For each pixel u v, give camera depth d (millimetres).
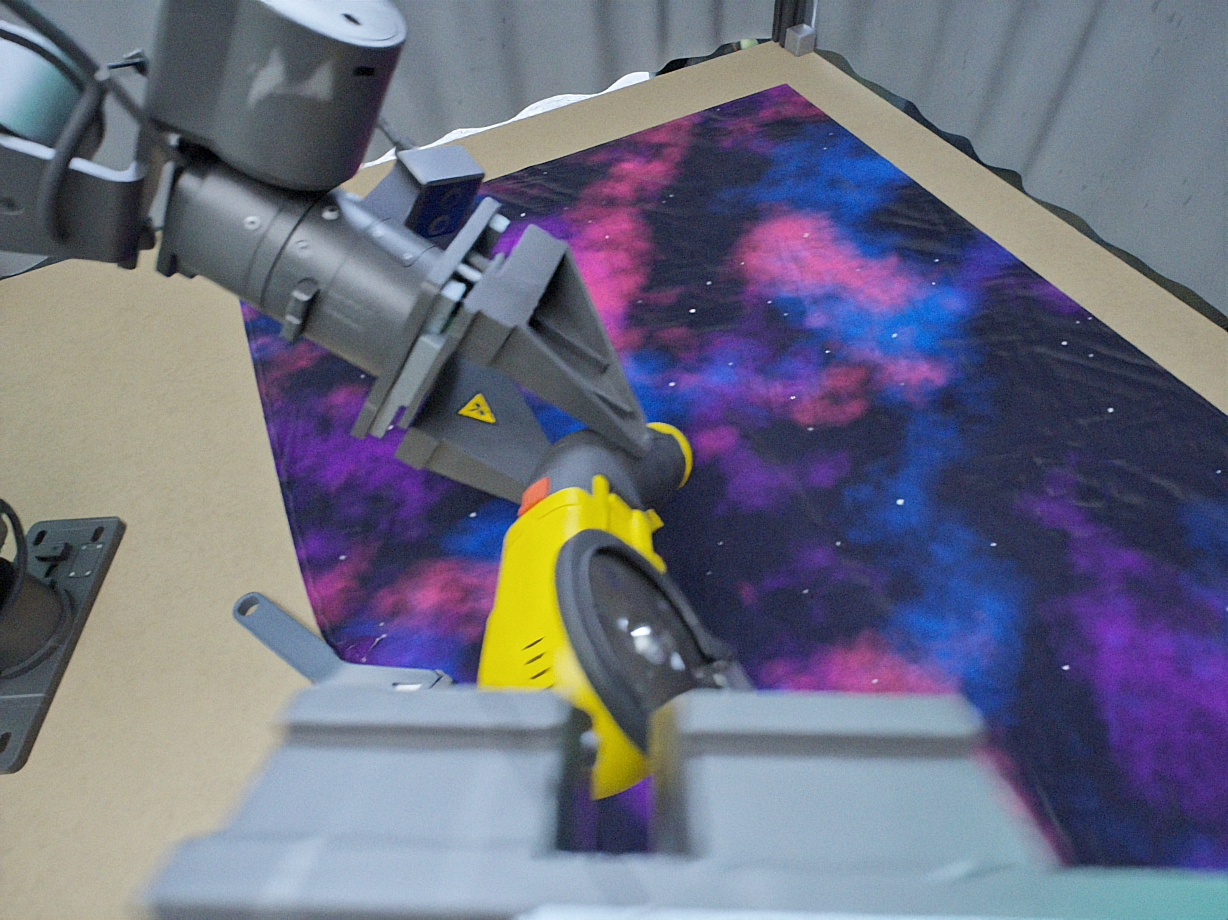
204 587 549
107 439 647
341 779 60
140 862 438
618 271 730
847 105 886
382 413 322
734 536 539
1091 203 711
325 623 518
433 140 904
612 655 175
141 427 653
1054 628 480
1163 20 593
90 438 649
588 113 921
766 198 784
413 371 292
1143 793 418
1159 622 477
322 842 50
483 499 576
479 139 903
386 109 866
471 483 342
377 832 55
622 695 170
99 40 711
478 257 292
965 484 551
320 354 691
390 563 547
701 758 63
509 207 810
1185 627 474
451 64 855
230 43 231
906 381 616
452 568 537
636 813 432
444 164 358
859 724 64
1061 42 680
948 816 57
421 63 842
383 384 301
